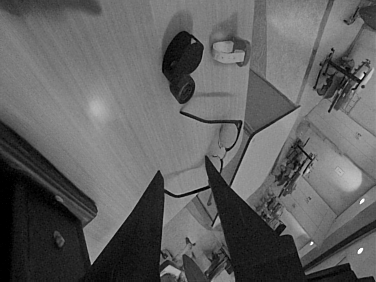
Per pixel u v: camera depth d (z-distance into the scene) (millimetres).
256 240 73
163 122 281
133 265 96
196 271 3496
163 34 206
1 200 144
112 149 244
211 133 387
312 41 2833
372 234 5035
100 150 232
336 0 2641
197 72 272
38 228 158
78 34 152
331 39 3467
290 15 2000
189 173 416
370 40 4666
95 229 307
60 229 190
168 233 3021
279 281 66
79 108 187
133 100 227
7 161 145
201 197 889
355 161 4533
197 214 3426
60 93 166
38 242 150
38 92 153
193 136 351
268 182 6935
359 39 4851
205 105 325
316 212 7049
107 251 95
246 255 71
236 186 719
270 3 1669
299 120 5135
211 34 250
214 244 6368
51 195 190
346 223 5711
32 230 150
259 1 1562
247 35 298
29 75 142
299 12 2095
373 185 5590
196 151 386
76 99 180
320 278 77
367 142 5002
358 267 4559
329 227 6685
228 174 700
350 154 4672
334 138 4999
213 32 250
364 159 4596
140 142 272
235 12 255
